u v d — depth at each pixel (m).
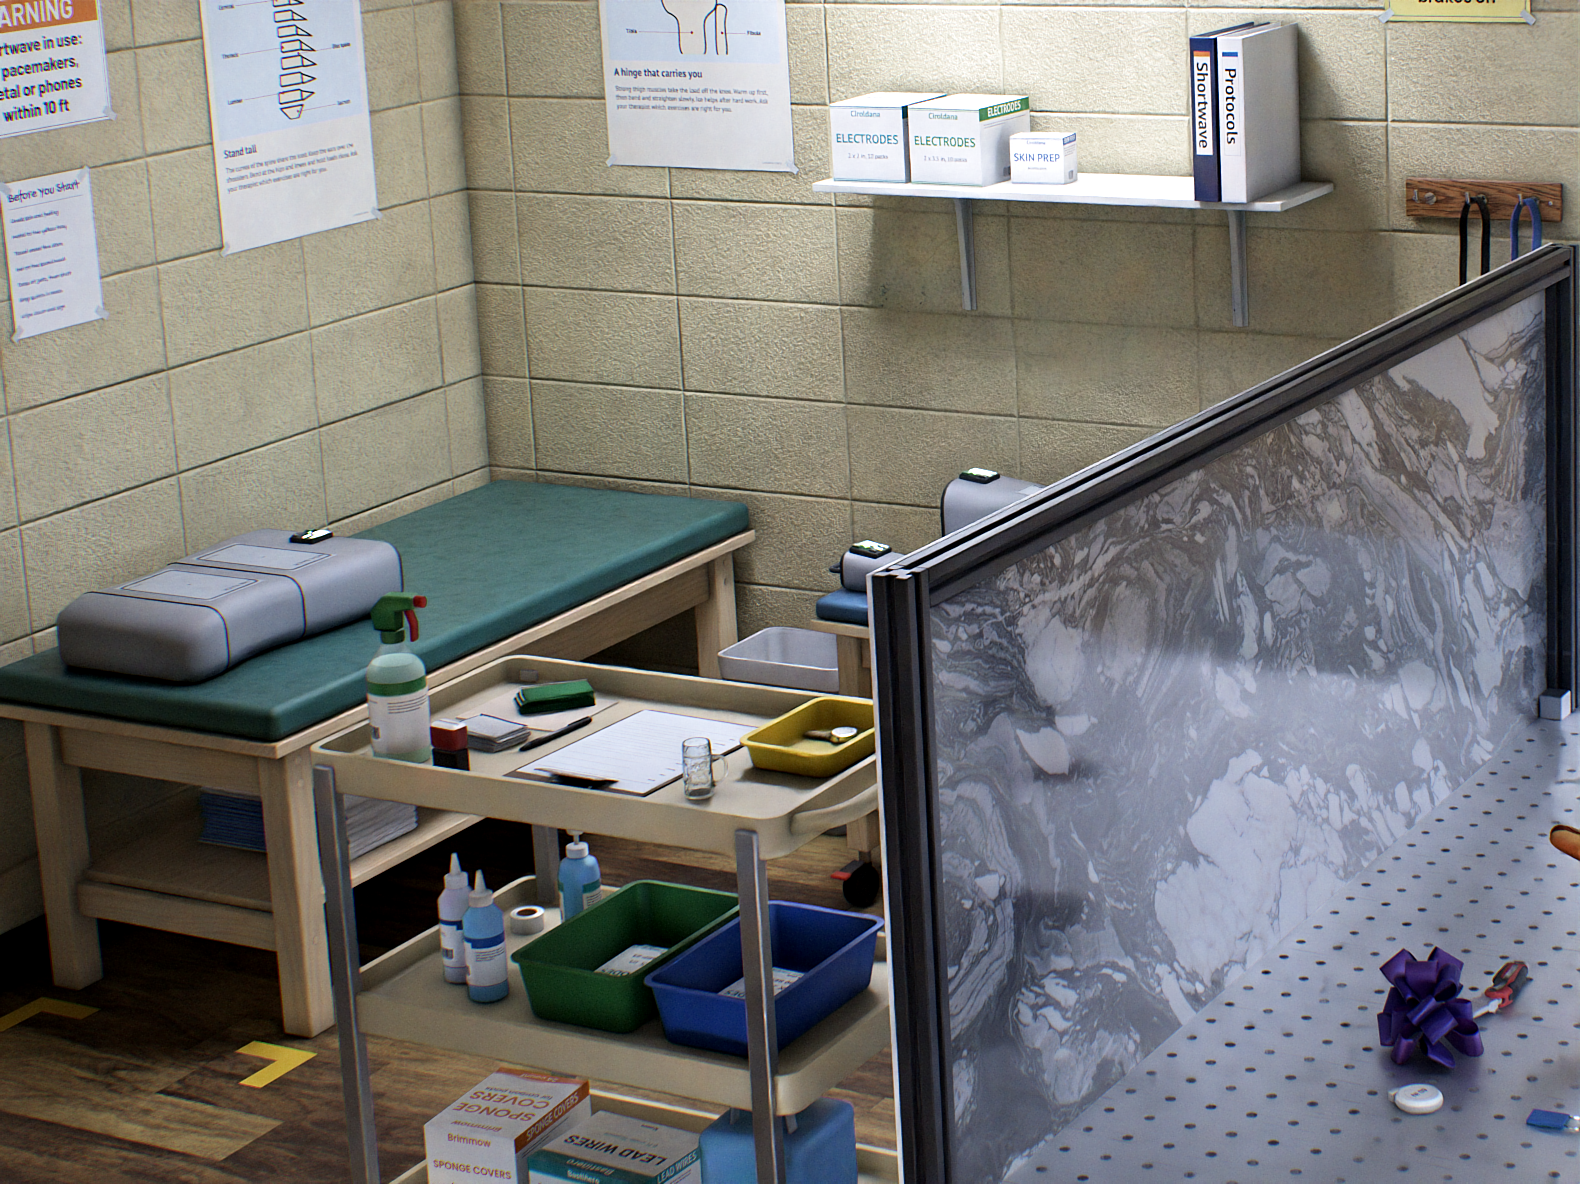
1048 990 3.314
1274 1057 3.525
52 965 5.668
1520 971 3.686
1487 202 5.643
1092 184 5.874
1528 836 4.176
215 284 6.049
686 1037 4.093
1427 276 5.745
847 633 5.774
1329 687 3.938
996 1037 3.219
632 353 6.610
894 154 5.958
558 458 6.759
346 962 4.211
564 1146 4.326
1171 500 3.499
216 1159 4.960
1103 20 5.940
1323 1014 3.635
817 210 6.324
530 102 6.596
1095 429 6.133
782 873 6.099
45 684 5.462
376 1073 5.257
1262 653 3.748
